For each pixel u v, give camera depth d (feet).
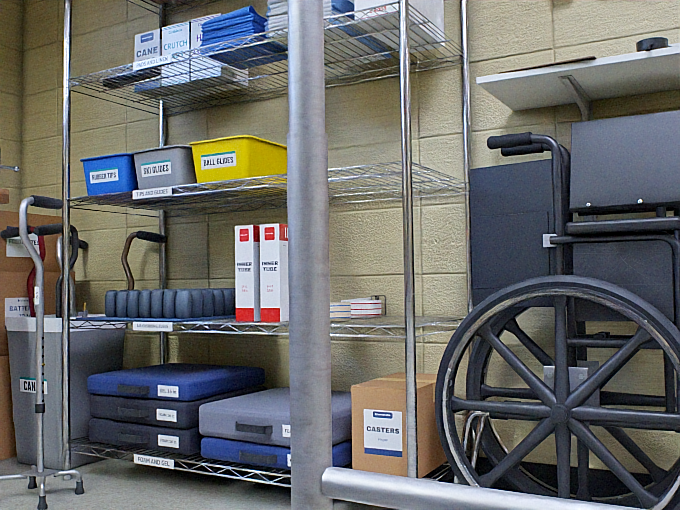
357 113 7.282
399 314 6.980
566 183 5.666
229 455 6.192
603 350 6.021
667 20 5.841
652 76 5.398
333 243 7.377
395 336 5.345
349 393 6.919
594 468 6.025
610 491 5.941
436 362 6.772
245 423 6.121
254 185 6.566
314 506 1.291
